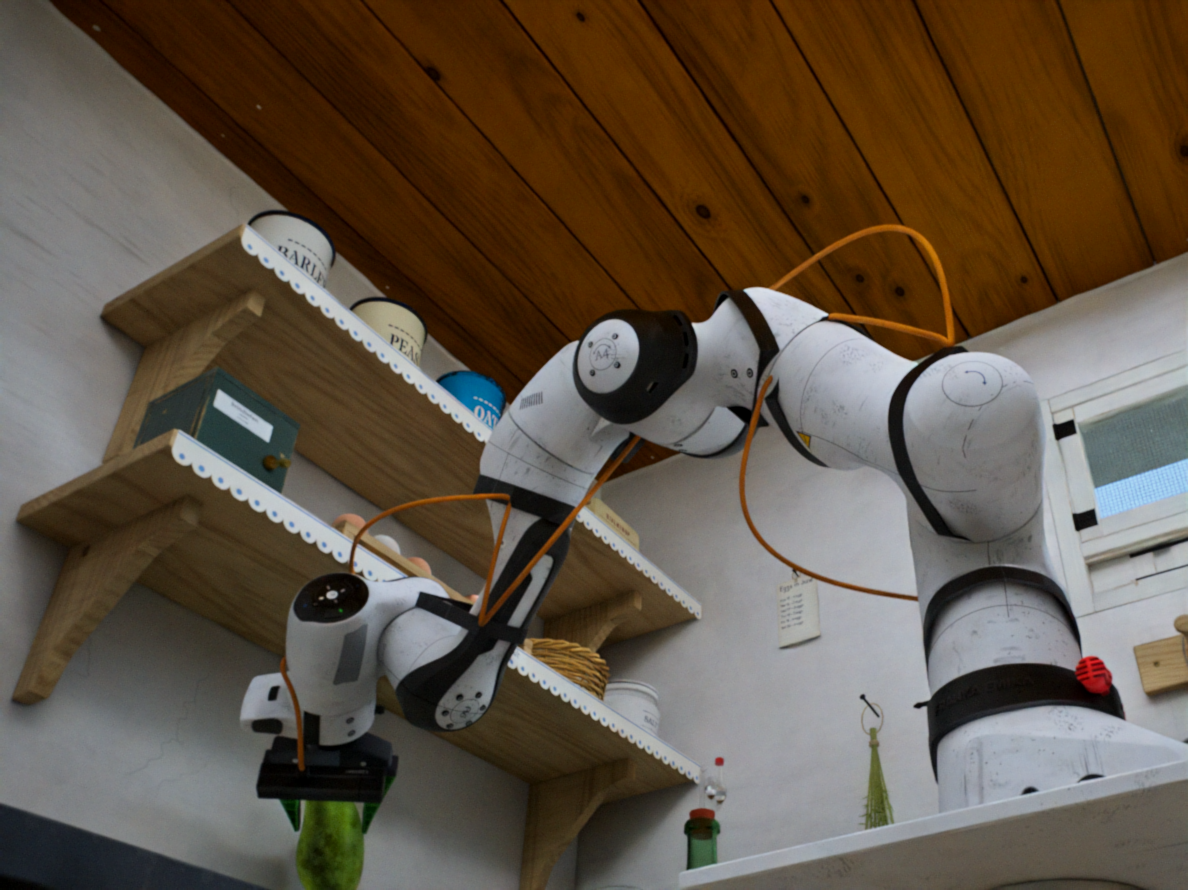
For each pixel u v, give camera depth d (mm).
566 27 1498
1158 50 1542
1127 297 1853
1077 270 1854
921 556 935
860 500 1933
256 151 1647
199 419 1183
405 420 1548
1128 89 1589
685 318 1028
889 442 888
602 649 2075
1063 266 1846
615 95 1580
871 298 1896
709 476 2152
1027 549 907
